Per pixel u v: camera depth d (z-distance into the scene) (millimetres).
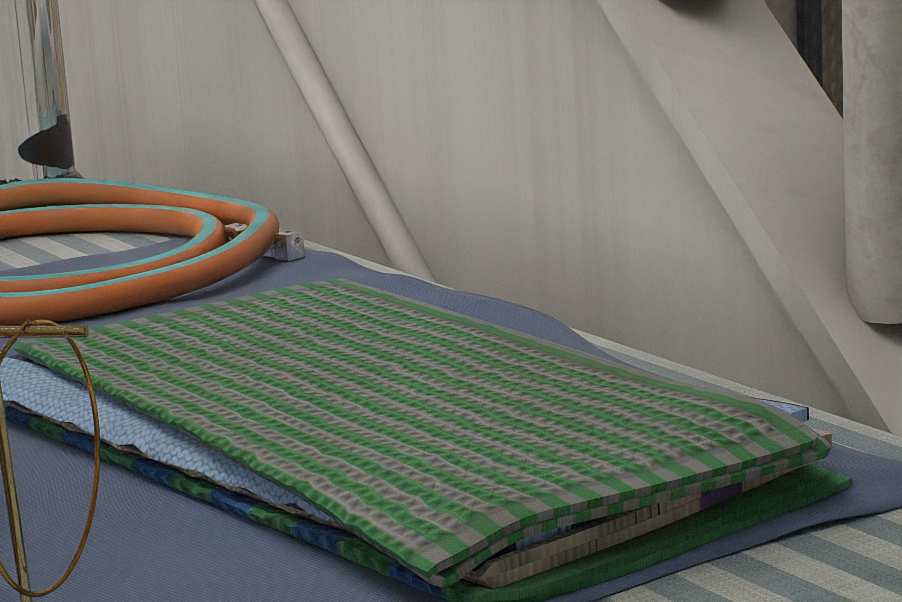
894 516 619
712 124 789
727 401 640
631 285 862
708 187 808
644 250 850
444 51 953
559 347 718
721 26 824
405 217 1010
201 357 732
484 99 932
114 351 747
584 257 887
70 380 734
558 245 903
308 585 593
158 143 1243
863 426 700
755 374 804
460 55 942
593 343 817
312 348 735
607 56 848
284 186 1113
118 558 620
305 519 626
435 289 908
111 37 1274
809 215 777
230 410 669
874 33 725
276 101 1103
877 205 739
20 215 1064
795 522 612
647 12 815
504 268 943
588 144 870
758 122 798
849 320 752
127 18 1248
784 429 620
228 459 646
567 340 820
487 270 955
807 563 588
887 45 724
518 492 578
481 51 927
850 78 736
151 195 1065
